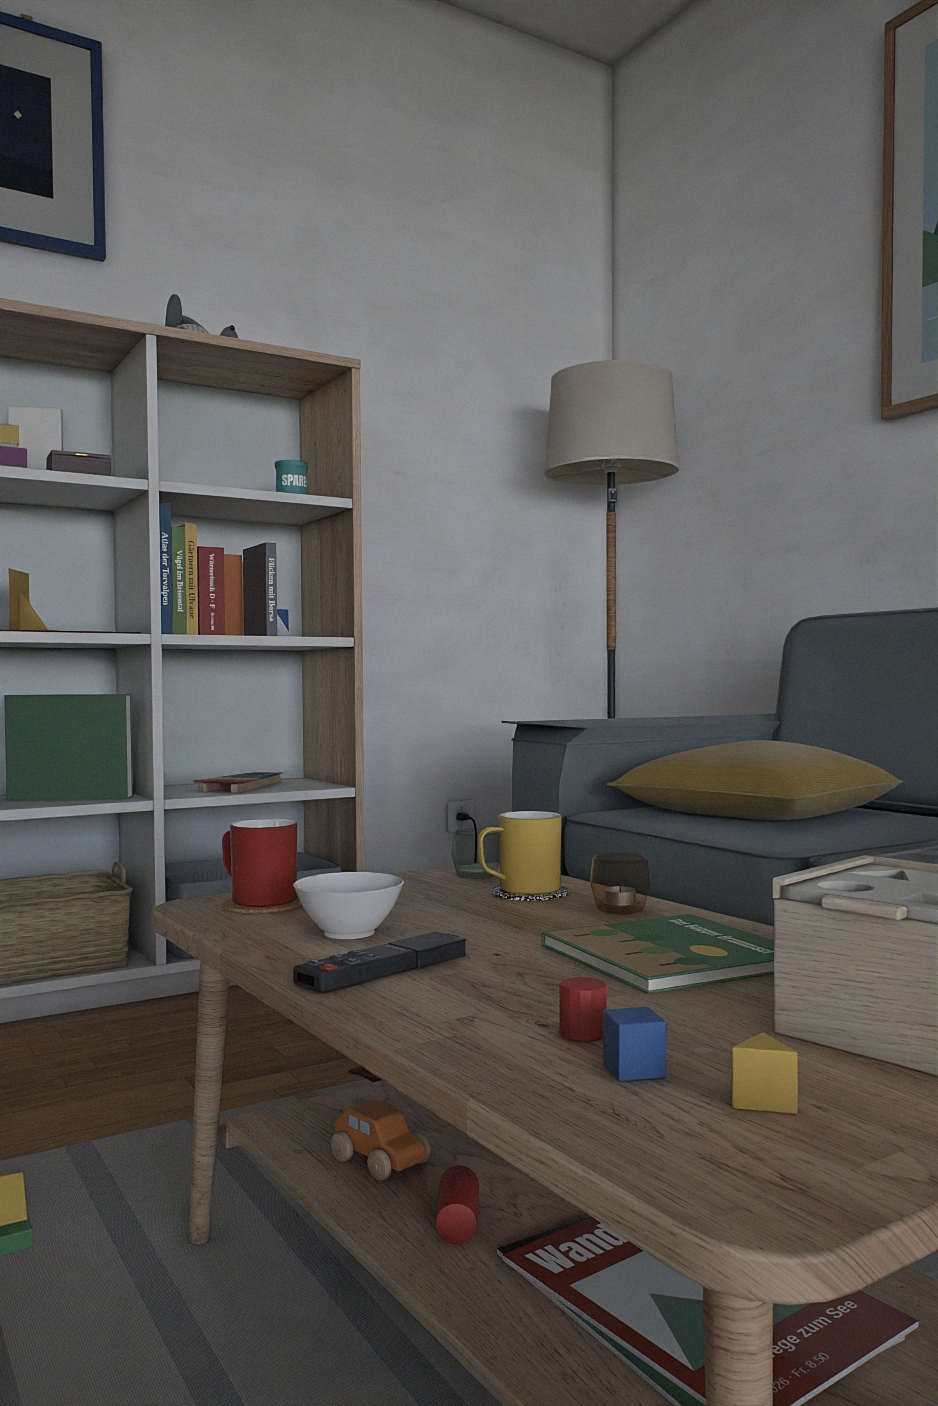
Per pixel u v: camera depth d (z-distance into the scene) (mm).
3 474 2111
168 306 2465
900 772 2090
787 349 2726
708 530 2984
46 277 2457
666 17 3058
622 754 2170
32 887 2432
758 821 1862
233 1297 1182
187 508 2503
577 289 3254
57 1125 1660
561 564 3249
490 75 3071
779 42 2728
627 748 2174
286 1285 1204
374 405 2904
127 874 2498
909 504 2431
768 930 1151
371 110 2877
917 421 2408
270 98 2727
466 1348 841
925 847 1558
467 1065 752
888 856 1487
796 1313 868
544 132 3175
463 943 1047
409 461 2965
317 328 2811
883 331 2449
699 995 916
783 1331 844
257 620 2506
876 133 2485
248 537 2714
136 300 2565
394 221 2921
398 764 2971
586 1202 588
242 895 1263
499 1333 860
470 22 3031
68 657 2492
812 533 2670
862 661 2211
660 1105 680
